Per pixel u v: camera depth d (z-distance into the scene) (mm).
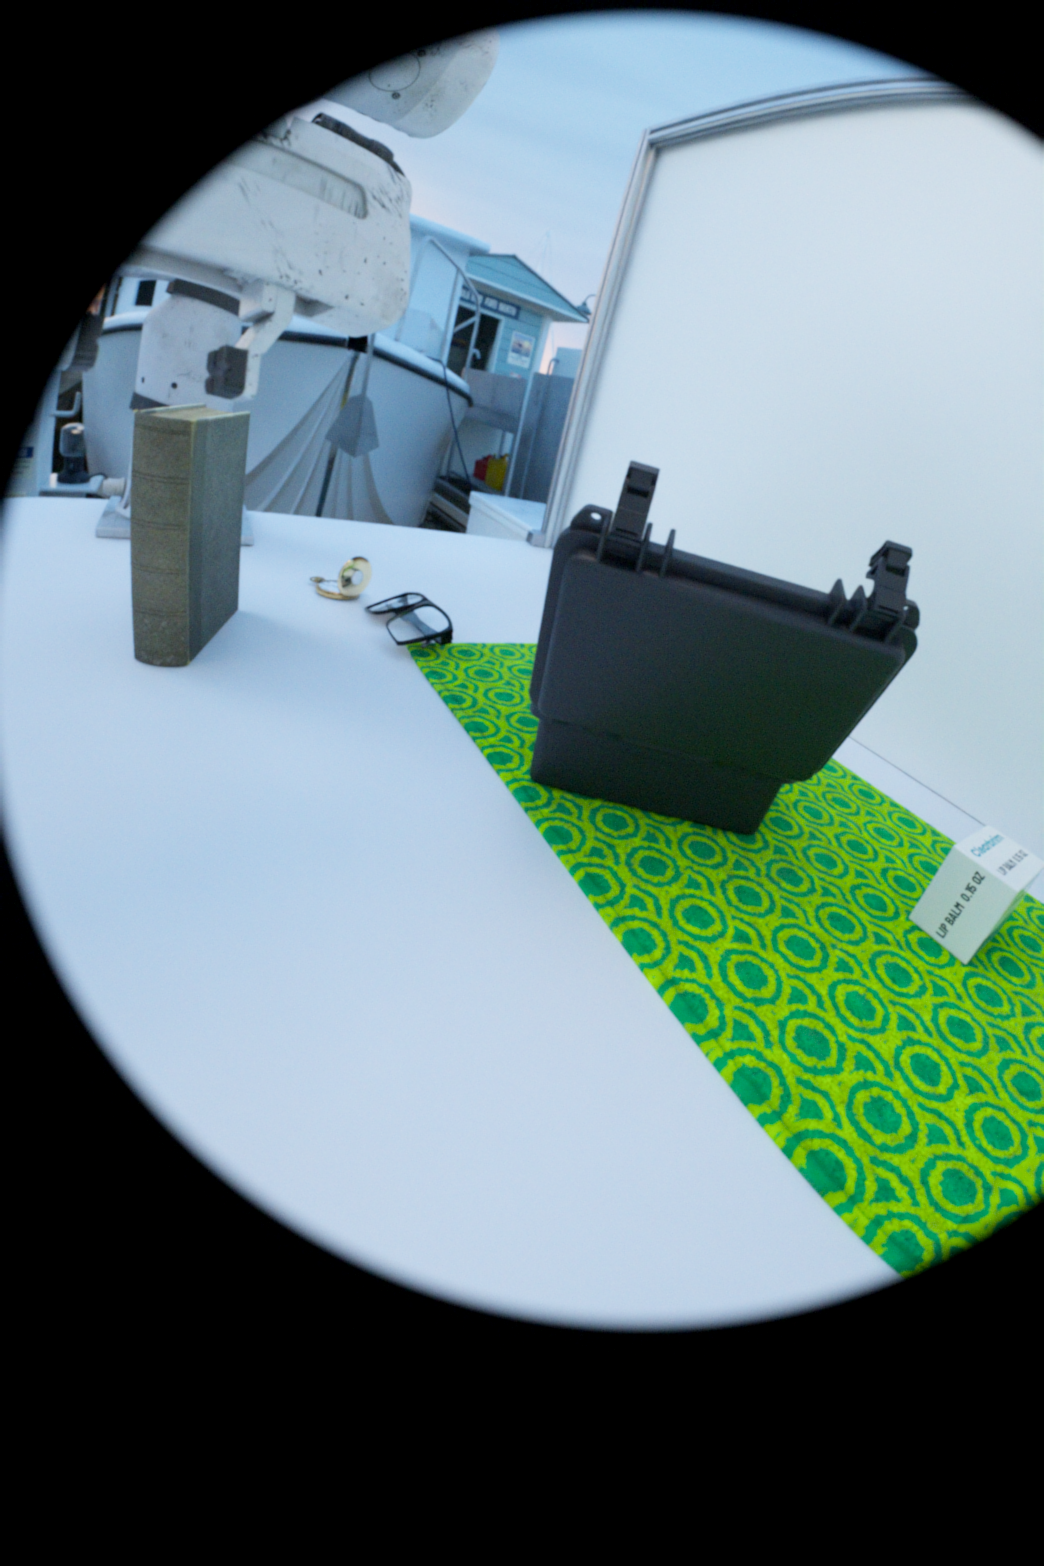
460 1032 248
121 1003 200
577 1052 256
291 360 2176
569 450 1136
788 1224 203
